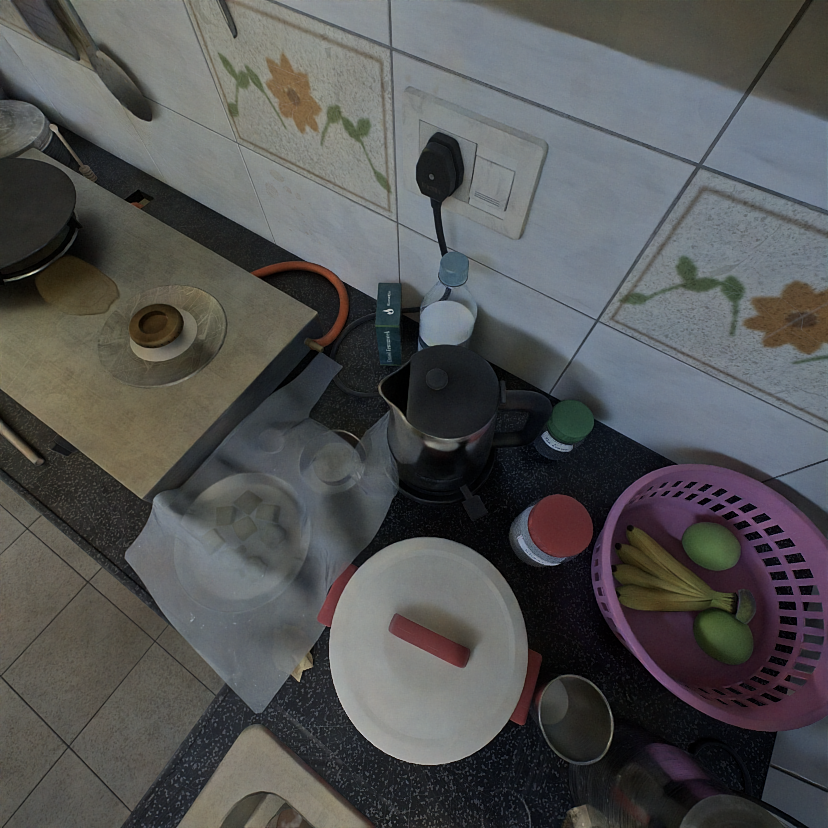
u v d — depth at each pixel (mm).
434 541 521
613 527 508
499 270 549
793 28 261
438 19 365
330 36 433
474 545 604
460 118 411
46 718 1198
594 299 499
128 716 1199
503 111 392
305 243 770
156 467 564
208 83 589
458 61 381
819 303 369
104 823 1107
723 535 551
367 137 504
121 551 598
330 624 508
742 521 621
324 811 482
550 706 525
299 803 485
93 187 783
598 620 565
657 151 349
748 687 536
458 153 435
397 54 408
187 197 891
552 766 502
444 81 402
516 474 648
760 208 339
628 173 373
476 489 615
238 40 503
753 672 521
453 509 625
